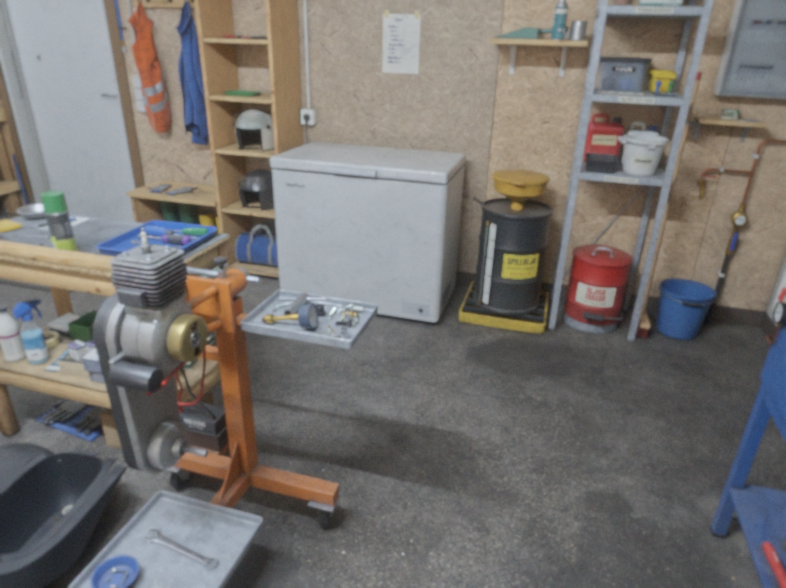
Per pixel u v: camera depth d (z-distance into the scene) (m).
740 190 2.892
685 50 2.691
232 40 2.992
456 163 2.881
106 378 1.256
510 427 2.258
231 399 1.622
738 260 3.028
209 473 1.787
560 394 2.480
